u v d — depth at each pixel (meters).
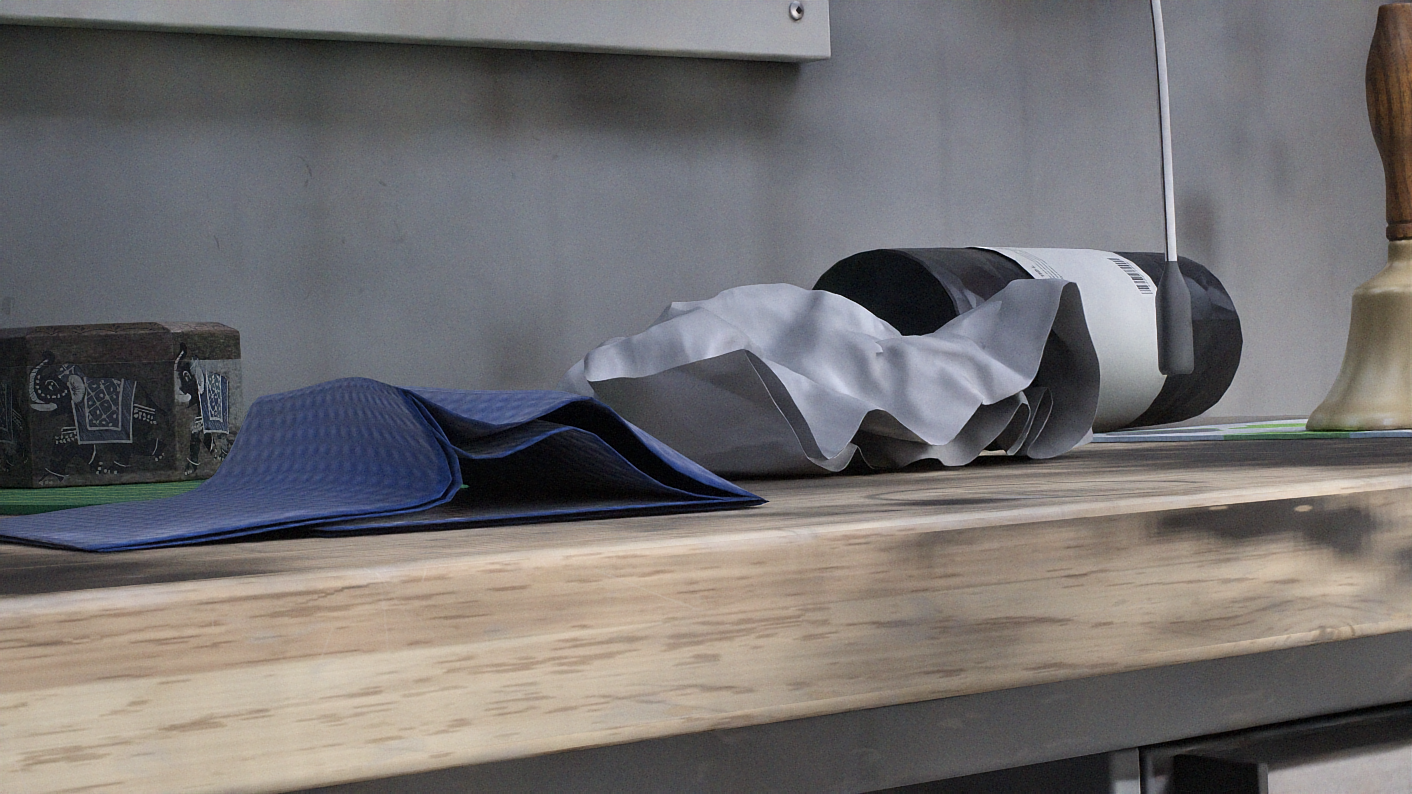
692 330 0.904
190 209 1.169
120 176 1.150
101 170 1.144
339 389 0.740
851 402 0.877
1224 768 0.776
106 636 0.499
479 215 1.260
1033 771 0.798
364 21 1.201
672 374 0.874
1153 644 0.670
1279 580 0.699
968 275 1.119
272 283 1.193
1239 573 0.689
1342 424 1.064
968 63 1.452
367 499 0.682
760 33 1.338
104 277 1.143
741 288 0.952
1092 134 1.508
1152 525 0.669
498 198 1.266
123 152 1.151
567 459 0.715
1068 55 1.498
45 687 0.492
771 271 1.366
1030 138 1.479
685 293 1.332
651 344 0.906
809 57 1.358
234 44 1.184
